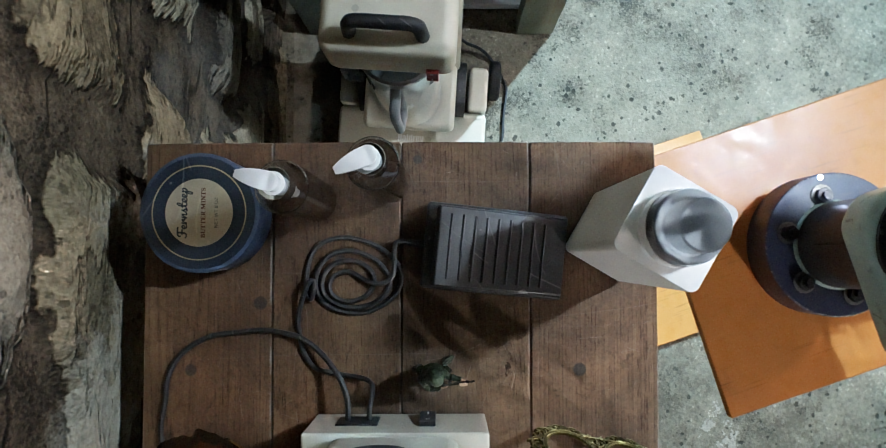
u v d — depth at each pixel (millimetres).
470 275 592
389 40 776
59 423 587
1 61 524
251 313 633
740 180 726
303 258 635
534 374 631
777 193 699
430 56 787
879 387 1374
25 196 520
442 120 1209
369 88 1212
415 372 631
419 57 790
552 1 1218
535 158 639
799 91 1398
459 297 633
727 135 728
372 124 1214
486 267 597
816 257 641
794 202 679
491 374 631
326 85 1399
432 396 630
